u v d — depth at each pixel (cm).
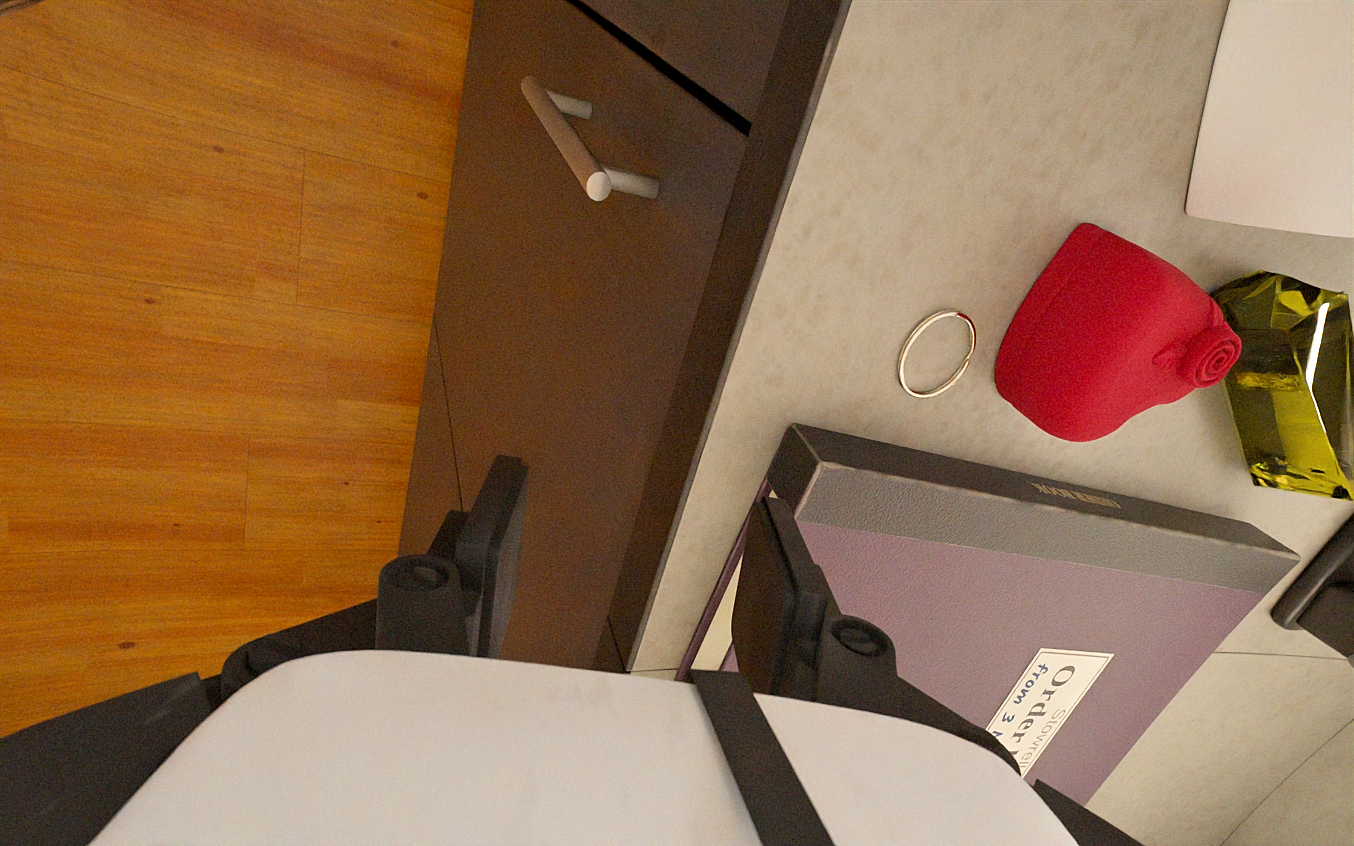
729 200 25.5
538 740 7.8
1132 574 35.1
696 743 8.2
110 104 88.2
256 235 98.6
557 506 42.9
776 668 13.4
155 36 86.6
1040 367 27.0
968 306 27.3
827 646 12.0
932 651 32.8
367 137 97.4
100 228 93.3
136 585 116.3
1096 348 25.5
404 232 104.4
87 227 92.9
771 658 13.5
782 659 13.3
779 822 7.0
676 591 29.3
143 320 99.3
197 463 110.3
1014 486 30.8
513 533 14.6
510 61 64.7
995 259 26.7
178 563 116.7
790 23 22.8
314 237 101.0
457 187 88.6
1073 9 23.0
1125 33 24.0
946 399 29.2
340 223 101.2
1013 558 31.5
